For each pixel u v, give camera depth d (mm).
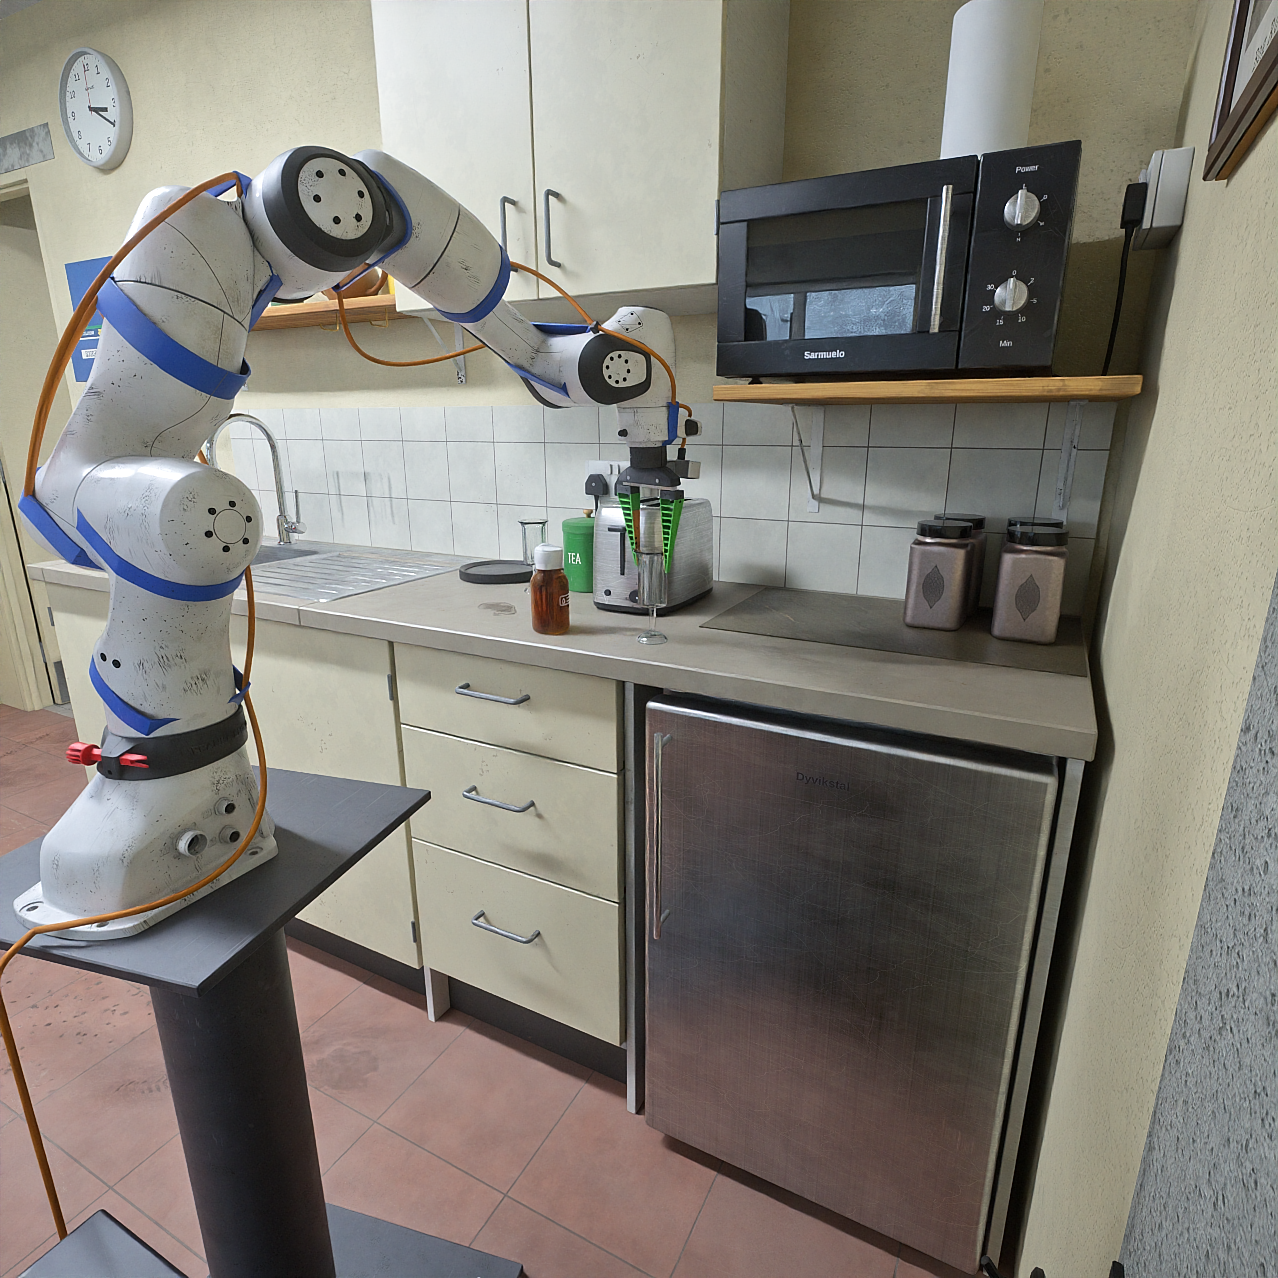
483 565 1772
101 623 1842
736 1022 1201
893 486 1459
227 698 740
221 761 735
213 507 625
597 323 981
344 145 1879
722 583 1650
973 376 1152
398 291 1527
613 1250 1191
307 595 1528
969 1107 1048
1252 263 526
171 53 2069
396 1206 1258
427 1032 1617
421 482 2003
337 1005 1692
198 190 667
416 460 1993
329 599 1489
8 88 2426
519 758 1314
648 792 1173
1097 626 1296
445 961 1543
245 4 1915
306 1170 892
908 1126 1101
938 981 1024
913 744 981
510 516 1896
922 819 980
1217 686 460
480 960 1492
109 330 653
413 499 2031
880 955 1055
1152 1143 400
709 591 1520
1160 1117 391
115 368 647
